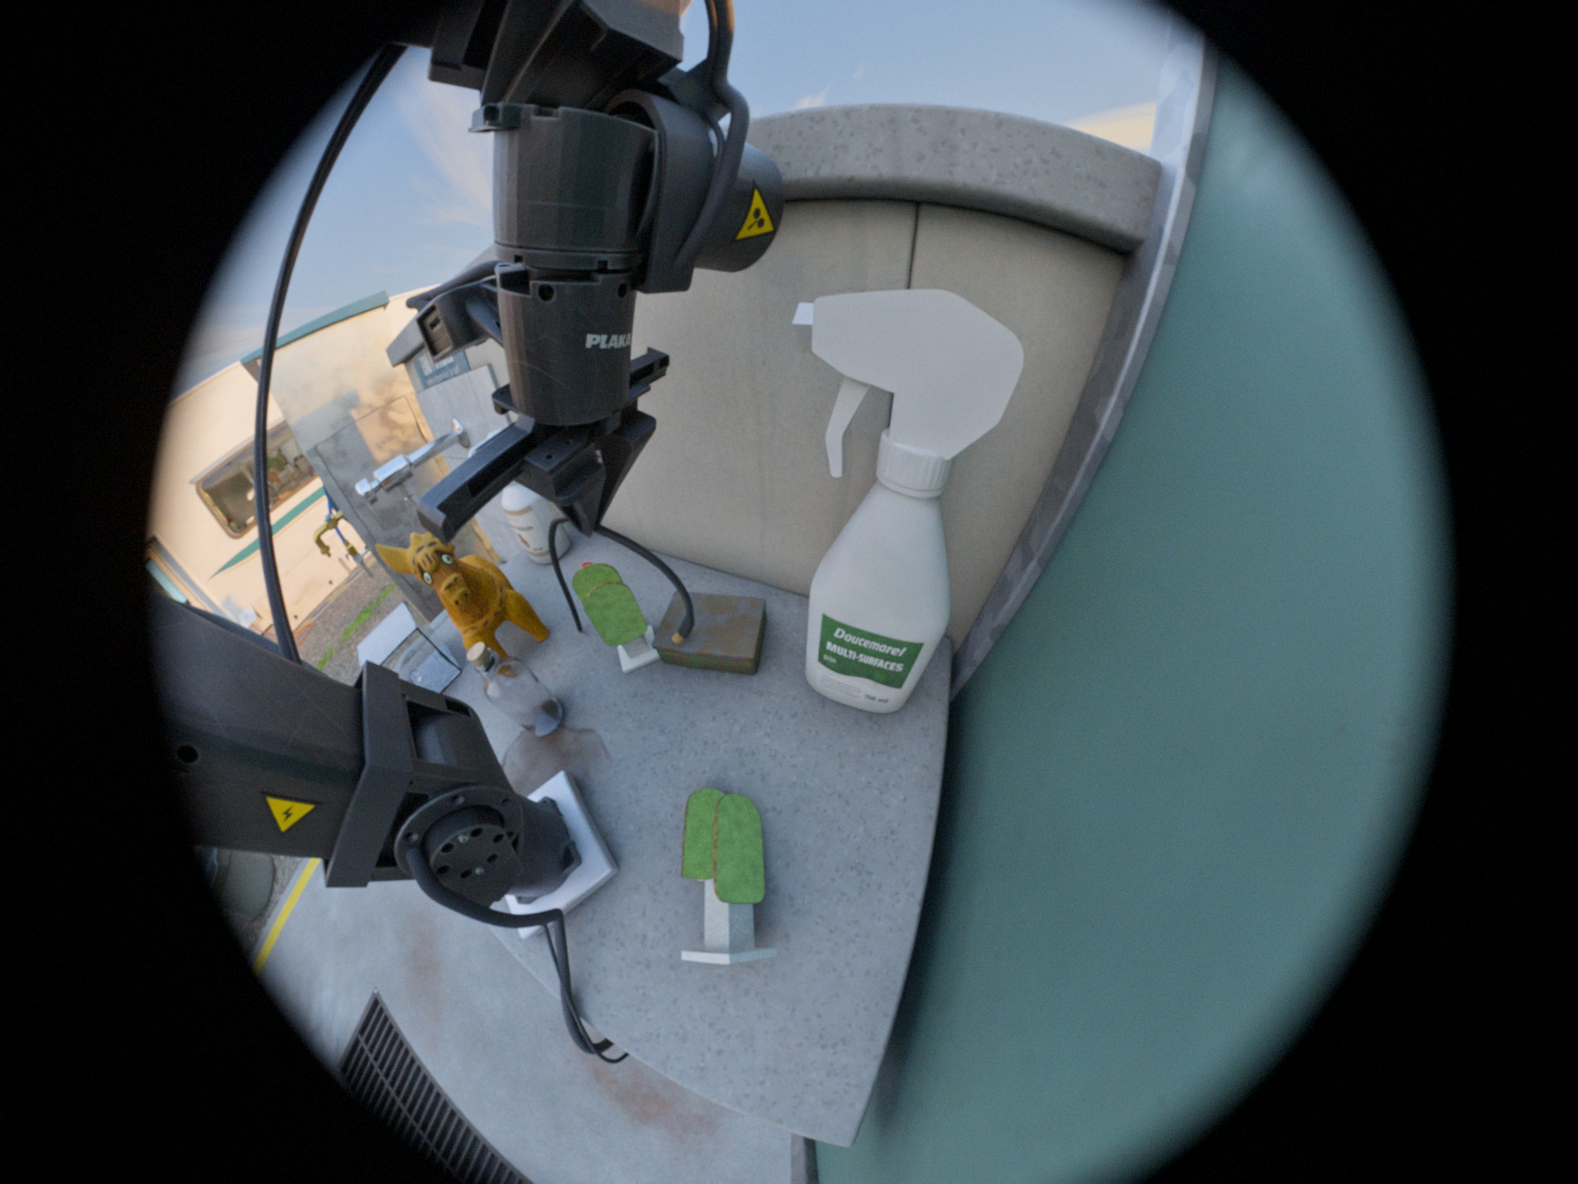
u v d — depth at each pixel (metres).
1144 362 0.094
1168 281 0.067
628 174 0.054
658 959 0.129
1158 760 0.066
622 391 0.123
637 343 0.221
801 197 0.126
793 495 0.274
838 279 0.156
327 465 0.326
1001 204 0.093
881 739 0.241
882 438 0.137
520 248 0.056
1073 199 0.073
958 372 0.101
